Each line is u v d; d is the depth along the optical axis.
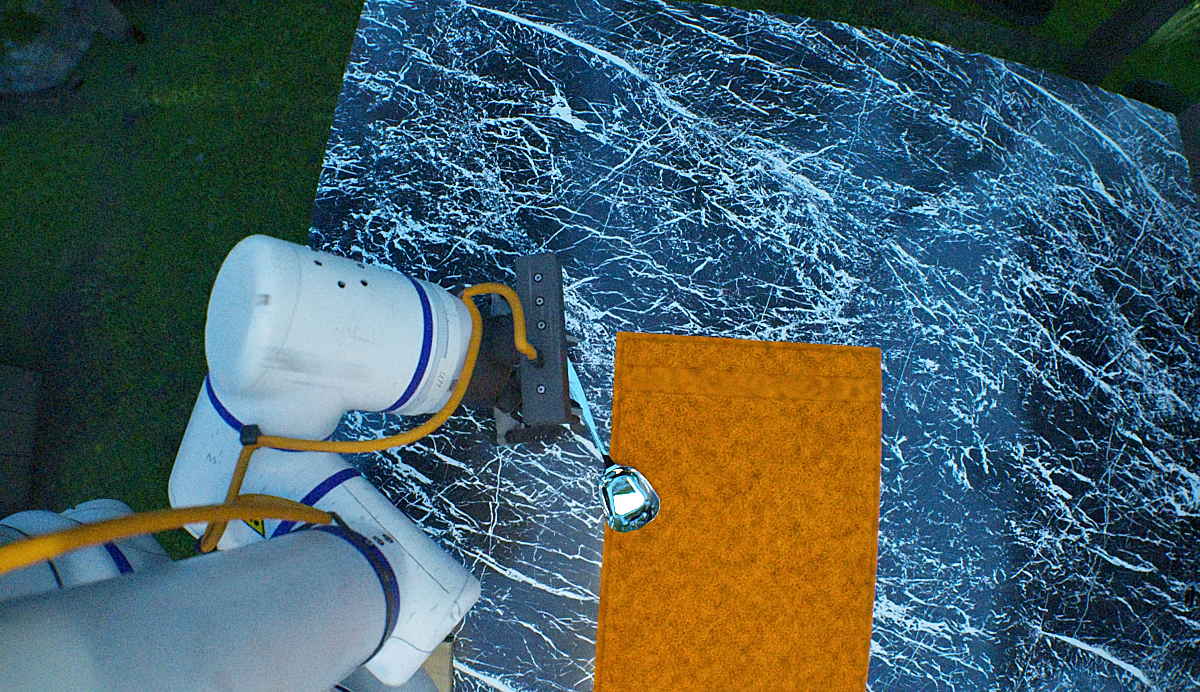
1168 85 1.612
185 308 1.561
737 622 0.627
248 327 0.330
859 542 0.643
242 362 0.332
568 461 0.661
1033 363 0.684
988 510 0.652
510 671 0.620
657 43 0.753
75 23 1.656
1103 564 0.637
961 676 0.616
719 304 0.692
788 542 0.643
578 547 0.645
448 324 0.439
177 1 1.765
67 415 1.501
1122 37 1.437
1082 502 0.652
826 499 0.651
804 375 0.675
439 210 0.709
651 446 0.660
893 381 0.679
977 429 0.669
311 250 0.378
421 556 0.400
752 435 0.663
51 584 0.269
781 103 0.739
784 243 0.706
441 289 0.460
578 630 0.629
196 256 1.588
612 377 0.677
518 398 0.541
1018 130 0.743
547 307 0.466
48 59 1.620
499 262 0.698
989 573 0.638
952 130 0.739
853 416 0.667
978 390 0.677
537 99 0.736
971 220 0.716
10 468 1.367
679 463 0.657
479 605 0.632
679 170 0.720
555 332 0.461
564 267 0.698
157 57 1.720
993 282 0.702
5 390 1.354
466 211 0.709
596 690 0.613
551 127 0.729
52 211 1.614
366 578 0.323
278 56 1.708
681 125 0.731
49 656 0.115
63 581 0.285
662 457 0.658
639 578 0.636
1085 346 0.689
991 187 0.725
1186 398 0.677
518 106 0.734
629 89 0.739
